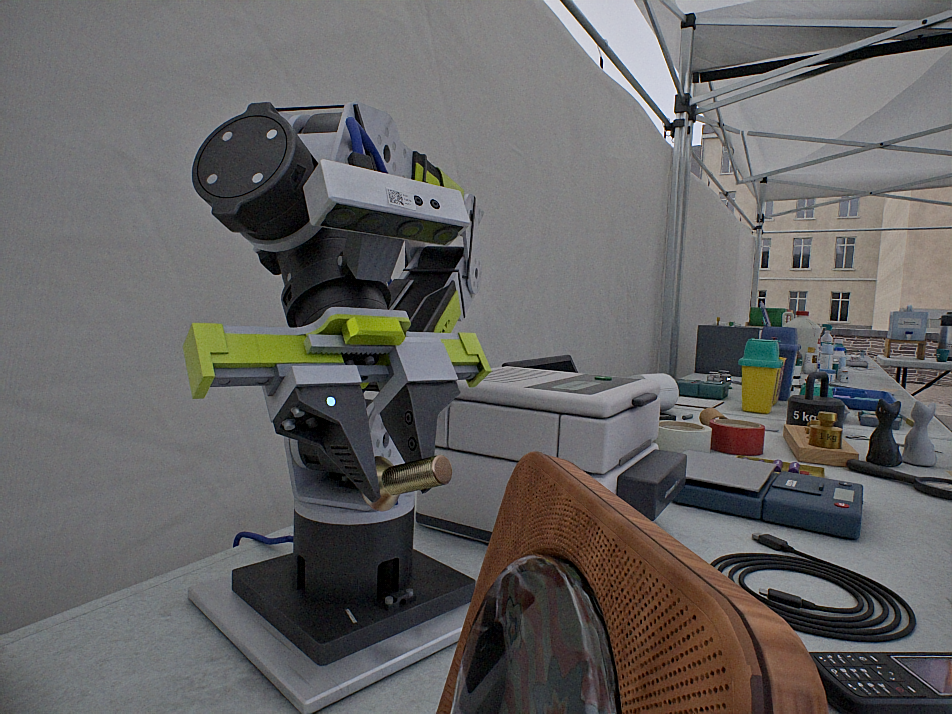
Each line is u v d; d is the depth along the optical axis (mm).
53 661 398
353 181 304
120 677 384
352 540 433
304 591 454
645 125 2064
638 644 167
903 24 2003
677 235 2390
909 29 1983
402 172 453
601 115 1736
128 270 600
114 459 602
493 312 1273
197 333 298
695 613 148
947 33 1964
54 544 563
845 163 4431
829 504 701
